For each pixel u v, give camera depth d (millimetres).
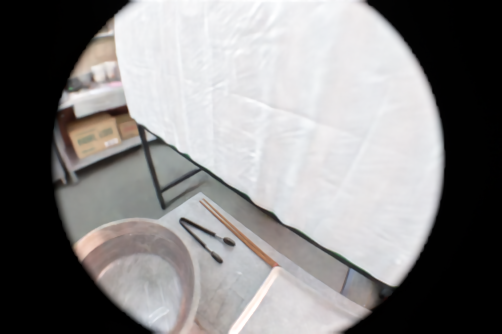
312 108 288
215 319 320
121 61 718
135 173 1687
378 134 241
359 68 225
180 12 379
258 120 376
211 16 331
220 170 552
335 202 335
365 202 298
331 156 307
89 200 1335
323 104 271
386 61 198
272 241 1258
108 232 348
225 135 462
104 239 345
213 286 375
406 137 221
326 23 223
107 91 1353
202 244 440
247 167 467
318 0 215
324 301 351
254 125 391
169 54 472
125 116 1899
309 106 293
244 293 370
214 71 392
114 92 1405
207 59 391
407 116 209
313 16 230
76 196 1338
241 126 417
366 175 276
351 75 235
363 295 956
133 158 1879
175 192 1548
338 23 210
